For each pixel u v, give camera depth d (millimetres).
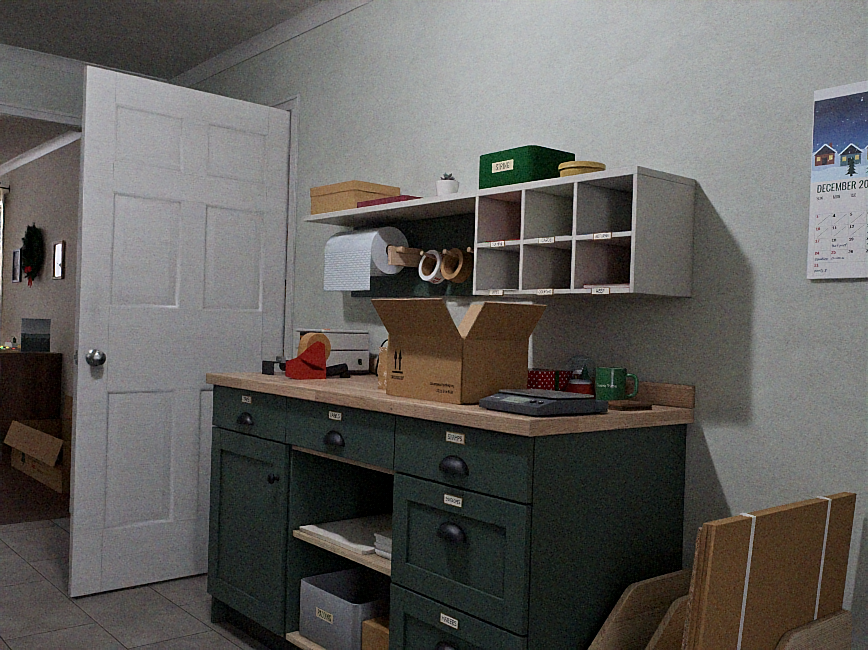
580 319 2510
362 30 3415
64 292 6367
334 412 2418
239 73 4238
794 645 1693
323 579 2705
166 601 3257
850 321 1906
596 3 2489
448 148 2989
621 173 2093
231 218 3644
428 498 2092
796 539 1690
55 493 5155
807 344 1981
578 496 1945
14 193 7552
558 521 1903
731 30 2149
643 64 2355
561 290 2236
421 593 2105
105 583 3318
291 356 3779
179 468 3512
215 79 4448
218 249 3607
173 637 2892
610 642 1926
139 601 3247
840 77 1935
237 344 3676
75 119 4518
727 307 2142
